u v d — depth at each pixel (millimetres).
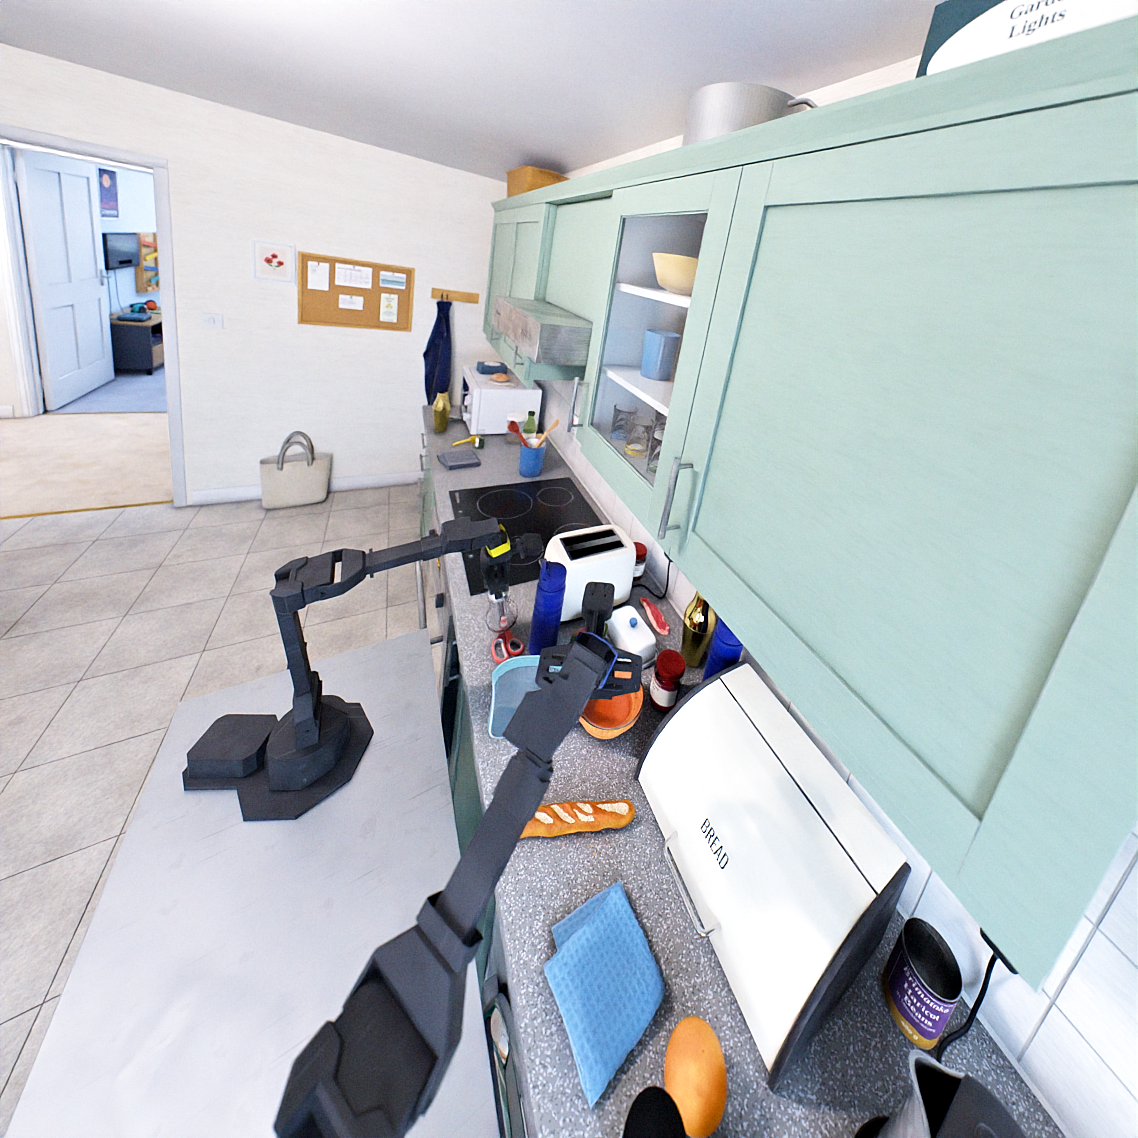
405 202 2733
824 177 550
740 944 602
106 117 2019
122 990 564
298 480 2702
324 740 808
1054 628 351
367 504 2881
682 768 769
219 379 2489
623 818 751
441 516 1516
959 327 419
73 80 1942
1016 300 382
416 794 817
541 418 2483
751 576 638
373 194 2635
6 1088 863
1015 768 362
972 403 407
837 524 522
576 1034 533
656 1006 567
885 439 476
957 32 512
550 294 1616
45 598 1855
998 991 604
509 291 2002
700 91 819
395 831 761
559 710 470
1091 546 335
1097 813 321
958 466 415
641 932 623
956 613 411
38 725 1431
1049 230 365
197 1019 554
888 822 741
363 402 2916
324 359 2732
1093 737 324
